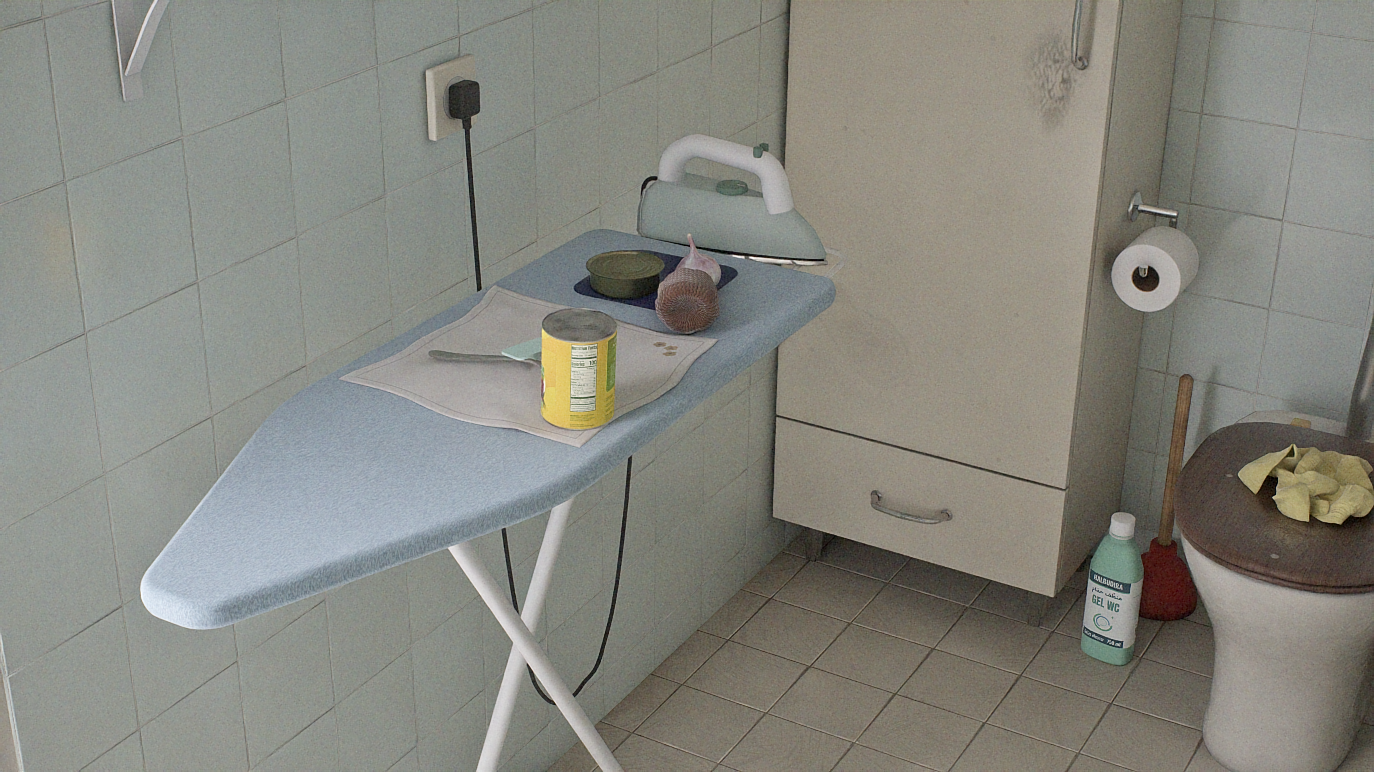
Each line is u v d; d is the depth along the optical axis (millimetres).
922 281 2995
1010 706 2988
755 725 2936
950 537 3147
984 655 3118
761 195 2409
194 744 2089
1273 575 2519
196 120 1873
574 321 1916
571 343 1878
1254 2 2908
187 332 1931
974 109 2842
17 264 1715
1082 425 3001
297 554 1698
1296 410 3117
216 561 1685
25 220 1712
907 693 3016
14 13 1648
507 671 2242
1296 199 2988
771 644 3140
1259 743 2802
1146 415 3257
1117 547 3016
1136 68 2815
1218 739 2853
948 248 2950
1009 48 2778
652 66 2627
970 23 2794
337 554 1699
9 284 1712
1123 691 3029
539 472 1845
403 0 2116
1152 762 2860
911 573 3352
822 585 3311
